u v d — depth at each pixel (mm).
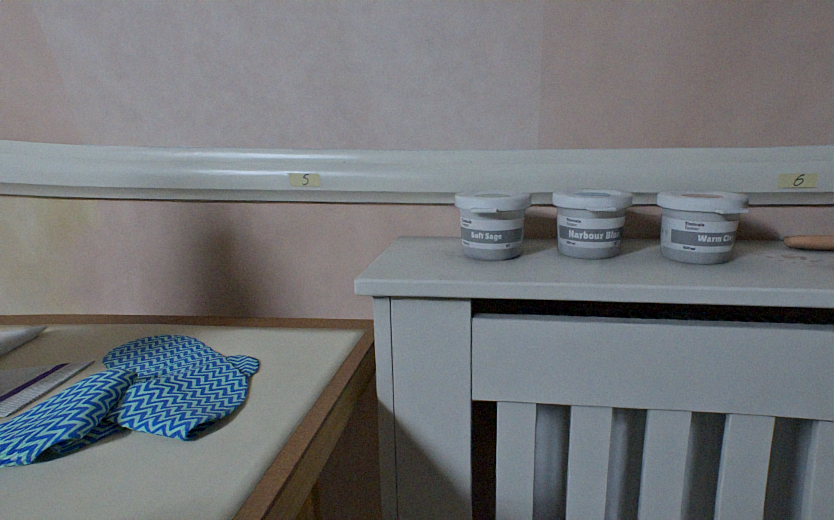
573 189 495
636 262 443
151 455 324
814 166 498
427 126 535
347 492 666
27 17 543
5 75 559
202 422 340
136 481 302
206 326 535
